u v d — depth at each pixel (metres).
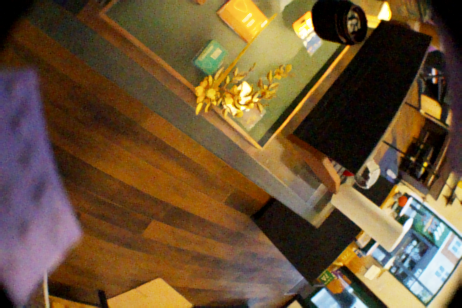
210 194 1.603
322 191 0.453
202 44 0.407
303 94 0.575
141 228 1.456
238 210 1.832
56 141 0.928
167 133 1.234
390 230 0.312
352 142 0.223
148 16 0.330
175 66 0.406
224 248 2.010
